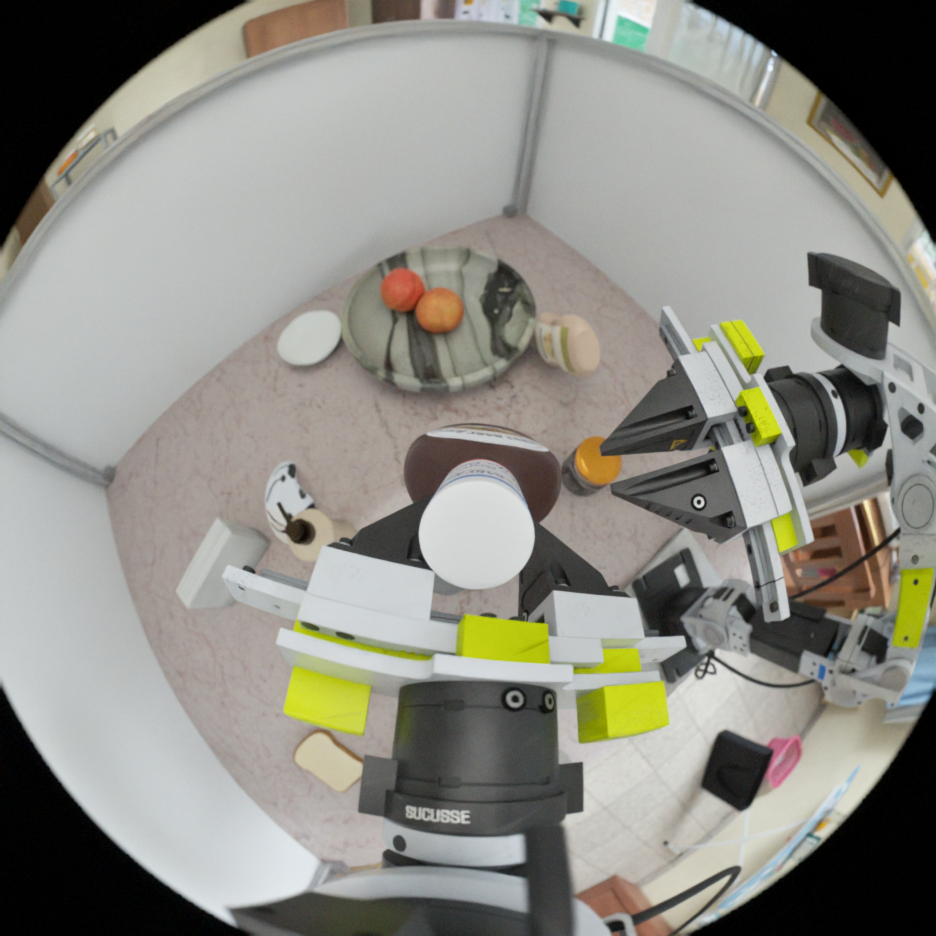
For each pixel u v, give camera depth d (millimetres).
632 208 524
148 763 209
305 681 101
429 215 663
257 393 601
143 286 343
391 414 594
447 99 385
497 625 104
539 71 345
